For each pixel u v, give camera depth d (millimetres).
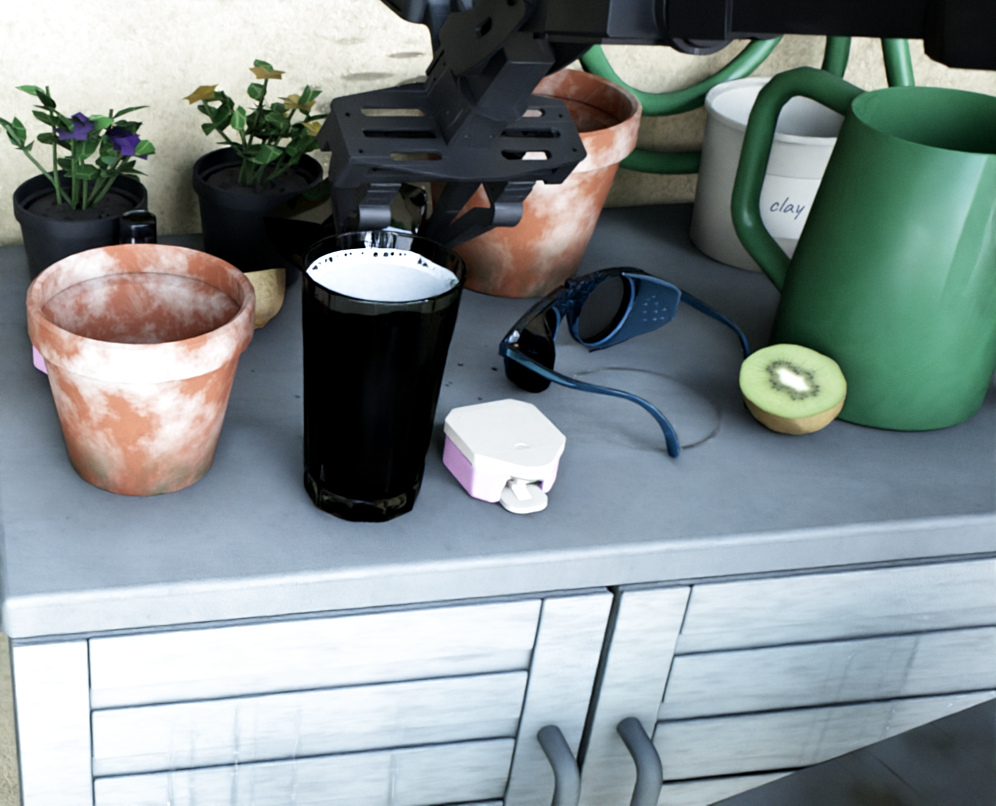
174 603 737
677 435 844
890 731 866
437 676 800
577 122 1009
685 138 1114
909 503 785
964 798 629
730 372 904
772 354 845
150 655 759
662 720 842
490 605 771
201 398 761
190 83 1041
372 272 750
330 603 750
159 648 758
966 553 791
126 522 778
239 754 815
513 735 834
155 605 736
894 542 776
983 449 828
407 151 769
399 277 745
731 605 792
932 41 465
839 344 833
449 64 768
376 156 759
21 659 749
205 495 798
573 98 1011
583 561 756
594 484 803
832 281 826
